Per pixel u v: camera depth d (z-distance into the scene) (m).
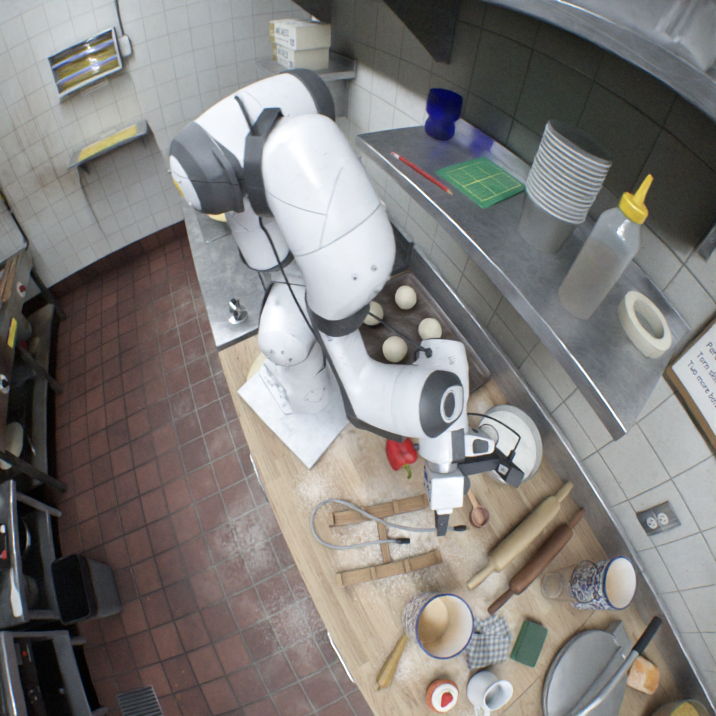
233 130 0.286
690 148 0.302
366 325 1.053
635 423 0.559
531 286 0.451
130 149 1.860
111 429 1.672
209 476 1.606
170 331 2.085
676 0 0.127
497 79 0.590
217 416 1.794
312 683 1.107
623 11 0.177
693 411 0.404
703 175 0.298
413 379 0.440
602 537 0.681
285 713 1.012
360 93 1.075
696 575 0.414
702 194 0.311
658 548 0.524
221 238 1.254
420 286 1.136
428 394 0.422
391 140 0.678
